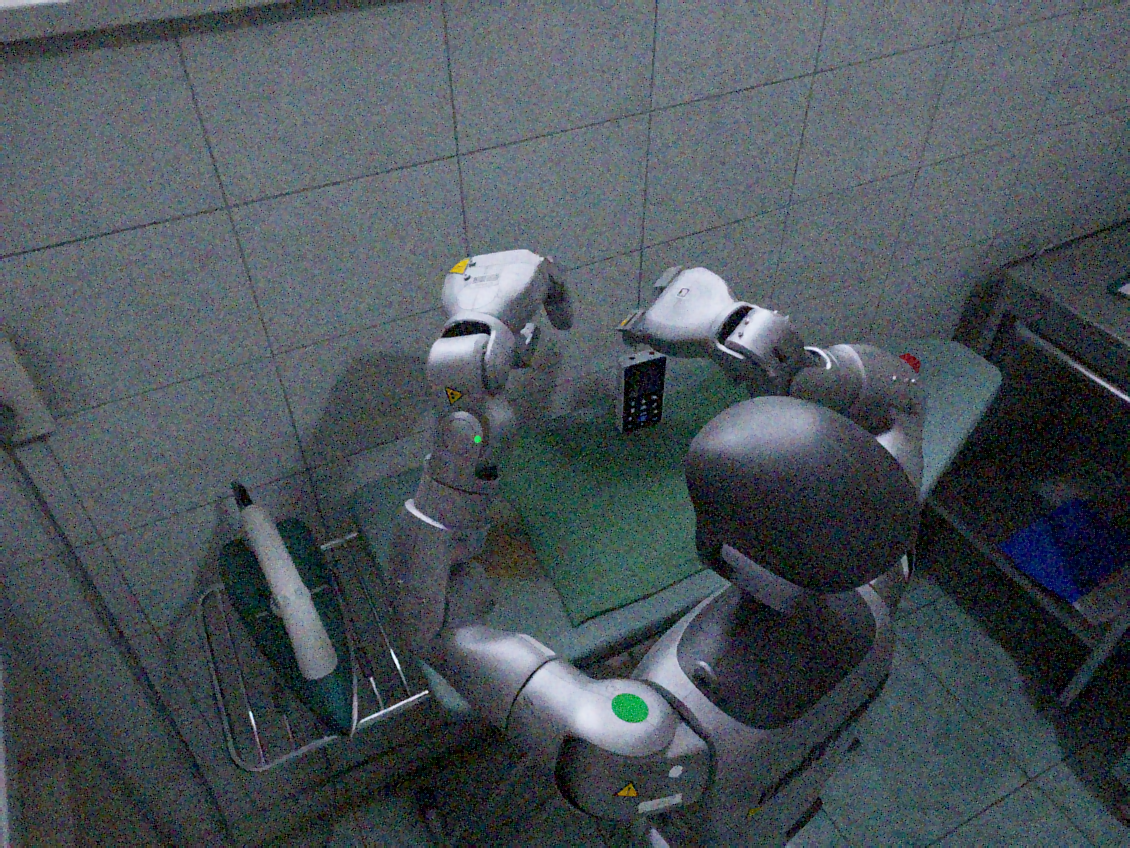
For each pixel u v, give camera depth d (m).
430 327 1.083
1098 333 1.379
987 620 1.973
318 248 0.946
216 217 0.873
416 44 0.862
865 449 0.503
